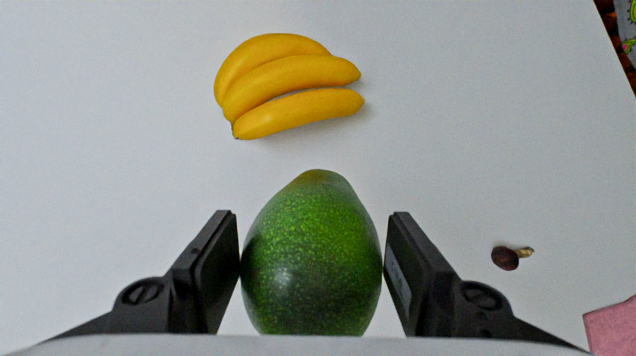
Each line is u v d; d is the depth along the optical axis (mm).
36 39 341
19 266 346
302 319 88
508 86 406
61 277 352
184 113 361
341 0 378
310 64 290
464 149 401
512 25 404
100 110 351
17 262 346
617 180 428
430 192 398
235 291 374
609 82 422
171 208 363
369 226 114
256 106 306
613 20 821
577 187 421
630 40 411
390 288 106
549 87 412
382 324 396
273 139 373
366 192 388
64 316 353
